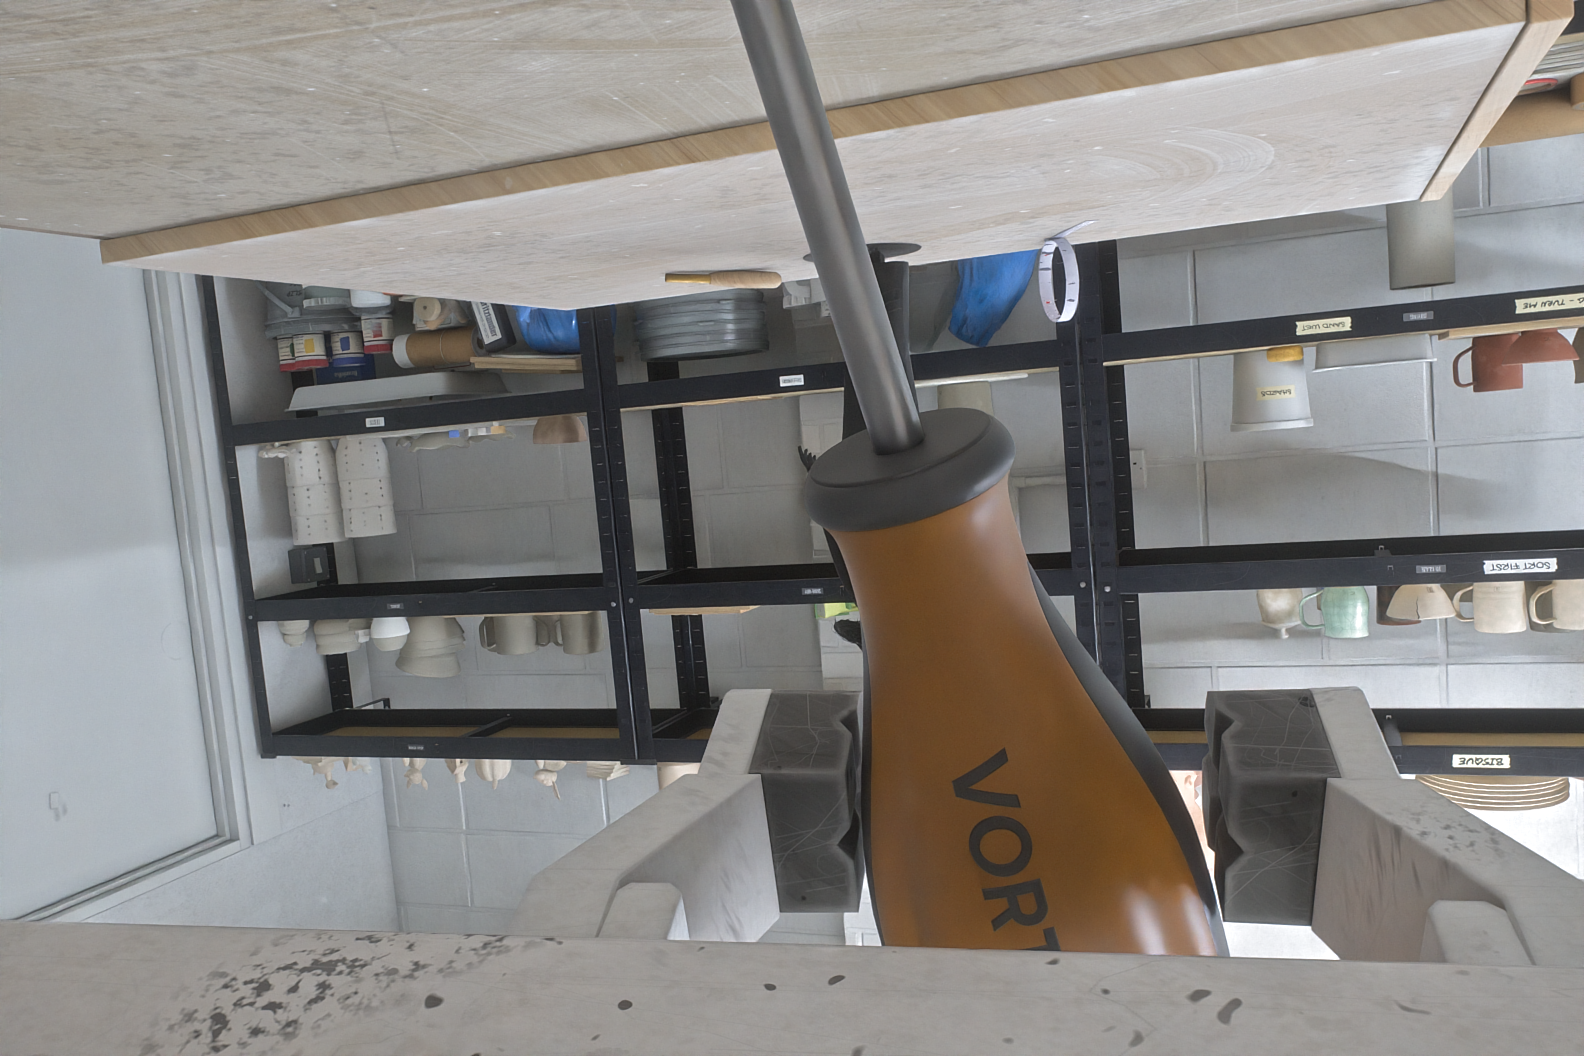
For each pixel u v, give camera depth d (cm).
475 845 361.9
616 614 284.2
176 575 314.9
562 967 9.3
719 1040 8.5
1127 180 99.8
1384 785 11.5
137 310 307.8
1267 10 64.1
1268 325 229.9
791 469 314.6
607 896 11.0
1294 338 228.6
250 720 325.3
